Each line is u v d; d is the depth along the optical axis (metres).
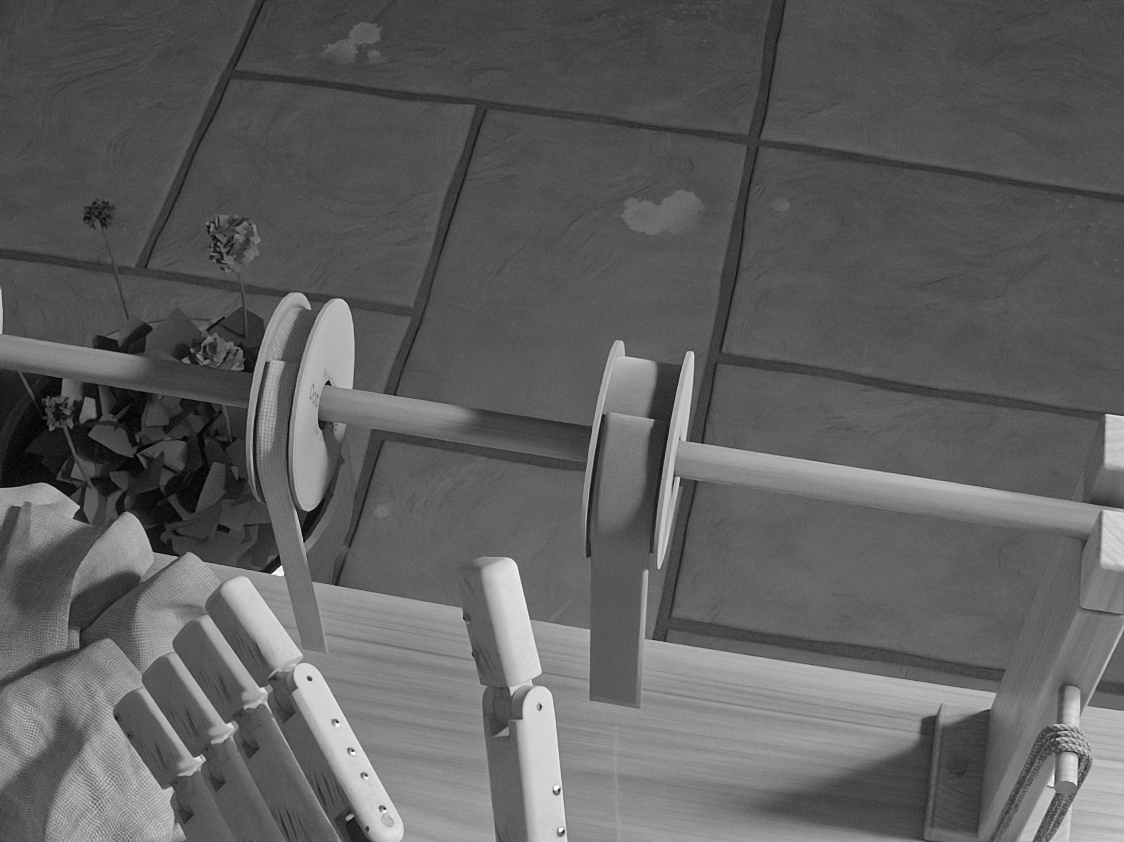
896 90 2.136
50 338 1.927
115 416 1.375
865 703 0.784
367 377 1.894
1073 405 1.870
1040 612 0.669
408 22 2.206
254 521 1.396
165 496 1.379
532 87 2.139
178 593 0.780
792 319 1.935
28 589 0.792
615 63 2.162
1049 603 0.651
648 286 1.963
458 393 1.882
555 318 1.937
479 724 0.779
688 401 0.633
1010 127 2.102
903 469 1.824
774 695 0.786
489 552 1.771
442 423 0.619
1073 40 2.192
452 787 0.762
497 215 2.021
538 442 0.616
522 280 1.967
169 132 2.103
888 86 2.140
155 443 1.409
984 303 1.948
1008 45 2.184
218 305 1.951
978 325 1.930
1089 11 2.224
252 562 1.404
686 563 1.763
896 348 1.913
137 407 1.370
